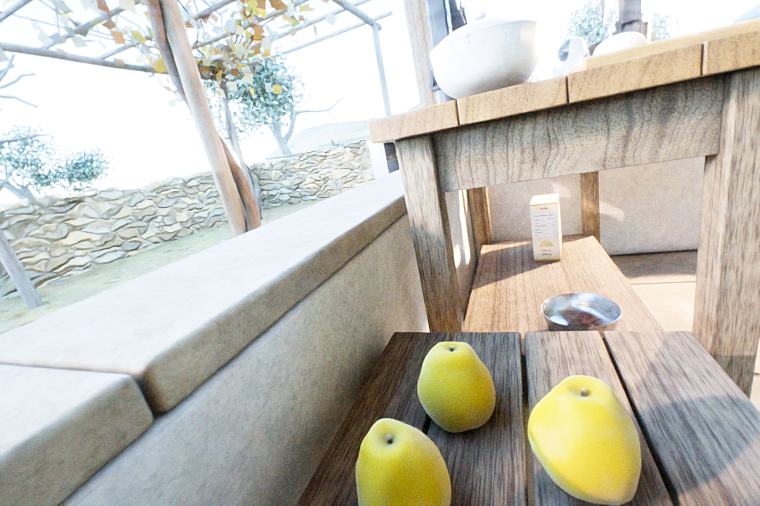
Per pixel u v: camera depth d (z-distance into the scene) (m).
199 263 0.515
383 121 0.574
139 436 0.229
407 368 0.500
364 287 0.567
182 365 0.258
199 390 0.274
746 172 0.471
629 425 0.264
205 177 6.415
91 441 0.200
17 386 0.238
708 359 0.399
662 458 0.301
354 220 0.601
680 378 0.381
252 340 0.330
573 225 1.741
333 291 0.474
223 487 0.282
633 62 0.442
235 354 0.308
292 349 0.381
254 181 5.918
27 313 2.991
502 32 0.539
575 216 1.724
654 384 0.380
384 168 3.376
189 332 0.272
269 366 0.345
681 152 0.503
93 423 0.202
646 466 0.297
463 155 0.605
